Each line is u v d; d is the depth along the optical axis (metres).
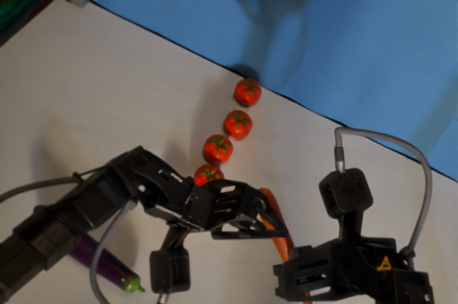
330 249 0.721
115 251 1.101
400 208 1.345
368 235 1.278
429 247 1.304
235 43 1.396
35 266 0.604
